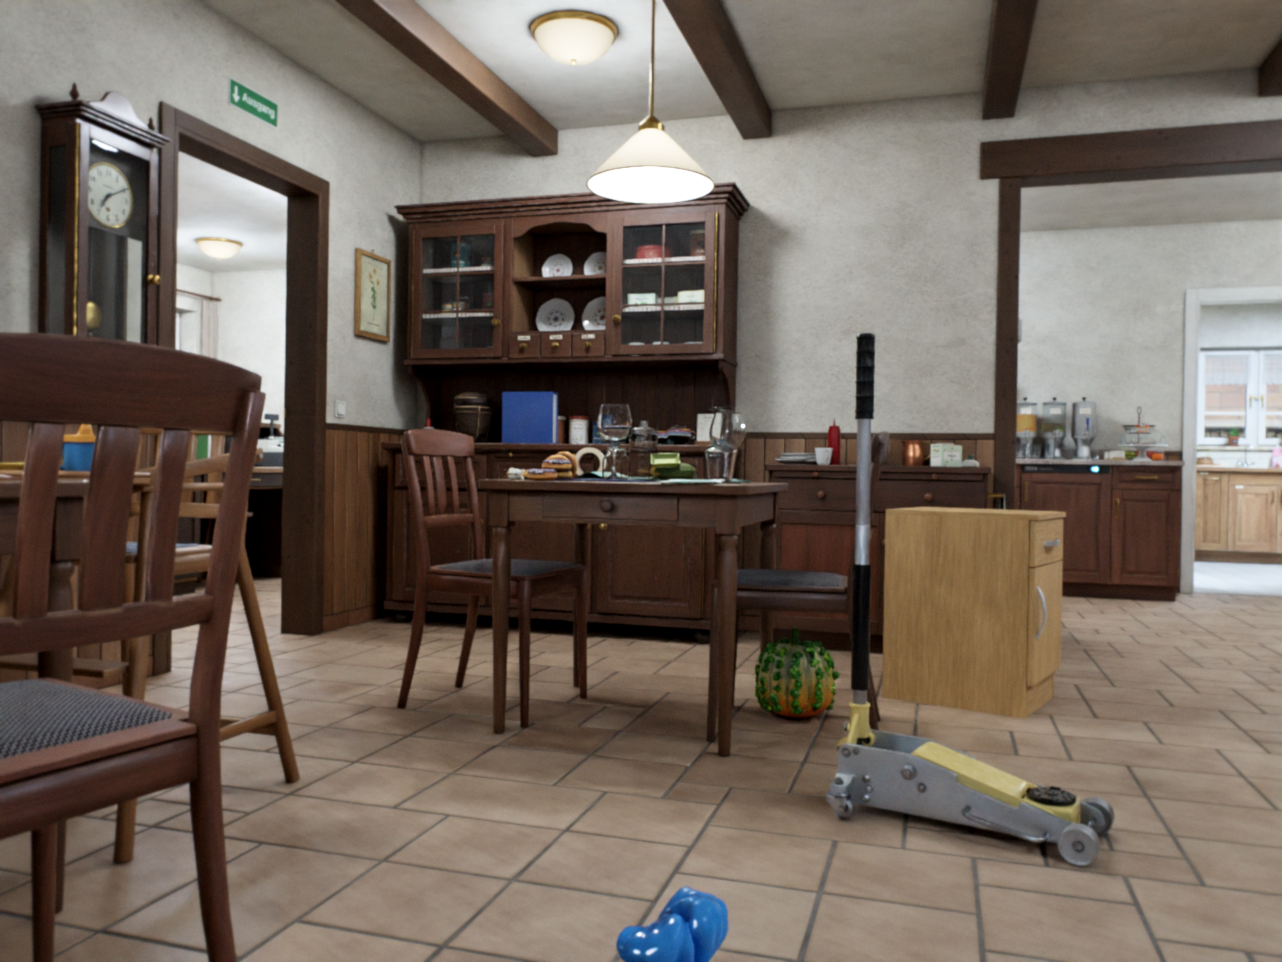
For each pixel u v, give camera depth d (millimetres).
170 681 3579
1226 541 9472
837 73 4436
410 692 3470
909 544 3465
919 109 4708
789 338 4889
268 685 2417
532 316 5249
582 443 5065
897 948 1653
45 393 1001
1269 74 4147
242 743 2801
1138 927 1746
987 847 2111
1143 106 4428
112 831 2117
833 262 4826
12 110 3082
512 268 4956
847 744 2319
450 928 1697
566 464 3048
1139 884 1931
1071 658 4346
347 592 4868
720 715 2747
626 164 2994
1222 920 1779
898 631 3486
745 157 4952
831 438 4479
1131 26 3926
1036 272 7209
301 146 4466
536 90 4695
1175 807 2390
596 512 2843
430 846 2063
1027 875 1966
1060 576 3537
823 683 3131
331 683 3592
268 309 9127
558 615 4710
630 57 4302
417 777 2521
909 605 3464
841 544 4385
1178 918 1785
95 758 1126
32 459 1008
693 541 4505
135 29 3542
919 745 2384
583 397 5177
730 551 2735
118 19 3469
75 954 1586
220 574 1242
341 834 2123
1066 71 4371
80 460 1965
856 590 2373
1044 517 3294
